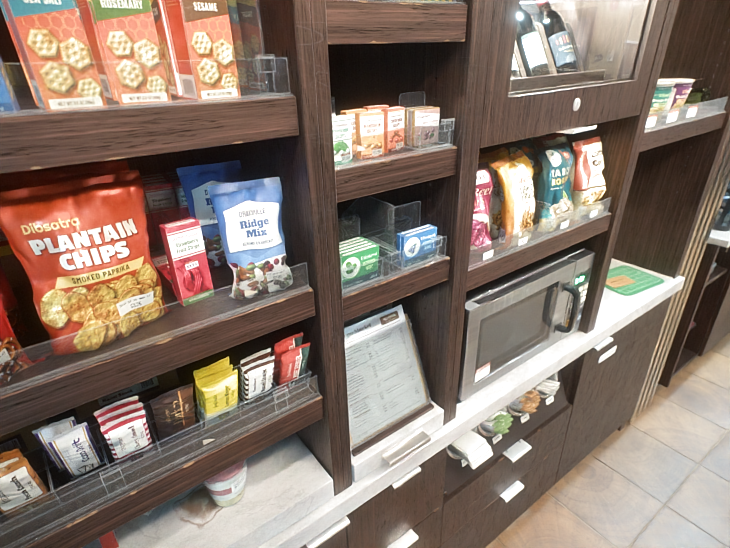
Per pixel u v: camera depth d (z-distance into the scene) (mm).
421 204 934
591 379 1619
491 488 1425
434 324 1017
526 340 1261
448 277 928
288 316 714
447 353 1009
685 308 2095
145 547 801
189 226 650
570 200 1163
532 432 1489
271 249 680
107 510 645
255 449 774
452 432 1107
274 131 593
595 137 1213
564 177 1100
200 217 763
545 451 1598
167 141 521
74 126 465
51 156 463
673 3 1046
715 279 2195
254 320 679
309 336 803
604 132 1225
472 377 1151
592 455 2033
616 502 1828
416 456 1045
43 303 541
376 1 616
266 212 675
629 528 1733
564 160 1093
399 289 850
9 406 522
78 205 538
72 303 555
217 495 837
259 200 672
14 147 443
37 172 591
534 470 1598
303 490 891
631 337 1715
